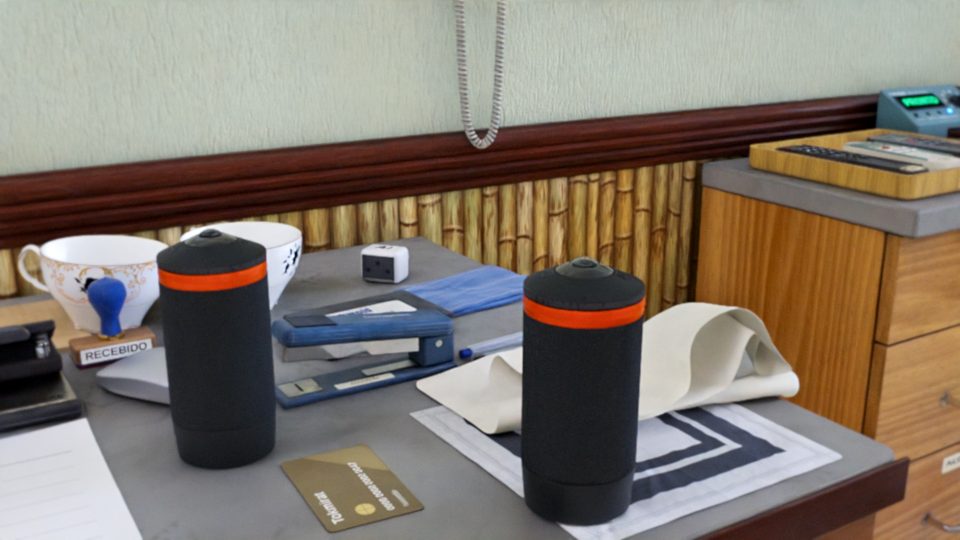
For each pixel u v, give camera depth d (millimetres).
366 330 673
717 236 1275
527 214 1175
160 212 935
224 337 550
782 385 664
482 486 556
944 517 1237
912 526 1201
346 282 919
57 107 880
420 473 570
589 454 498
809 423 632
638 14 1194
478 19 1082
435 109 1081
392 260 903
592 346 482
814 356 1168
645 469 570
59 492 545
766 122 1327
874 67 1445
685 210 1308
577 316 478
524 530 512
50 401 631
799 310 1177
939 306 1114
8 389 649
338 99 1019
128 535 504
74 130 892
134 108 915
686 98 1267
